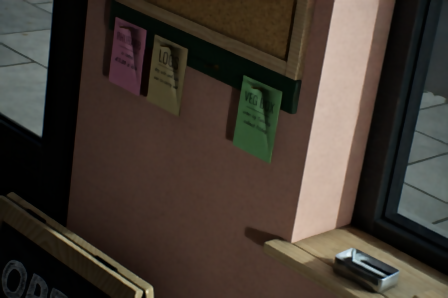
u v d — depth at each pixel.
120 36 2.431
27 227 2.263
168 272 2.479
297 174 2.146
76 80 2.662
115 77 2.465
